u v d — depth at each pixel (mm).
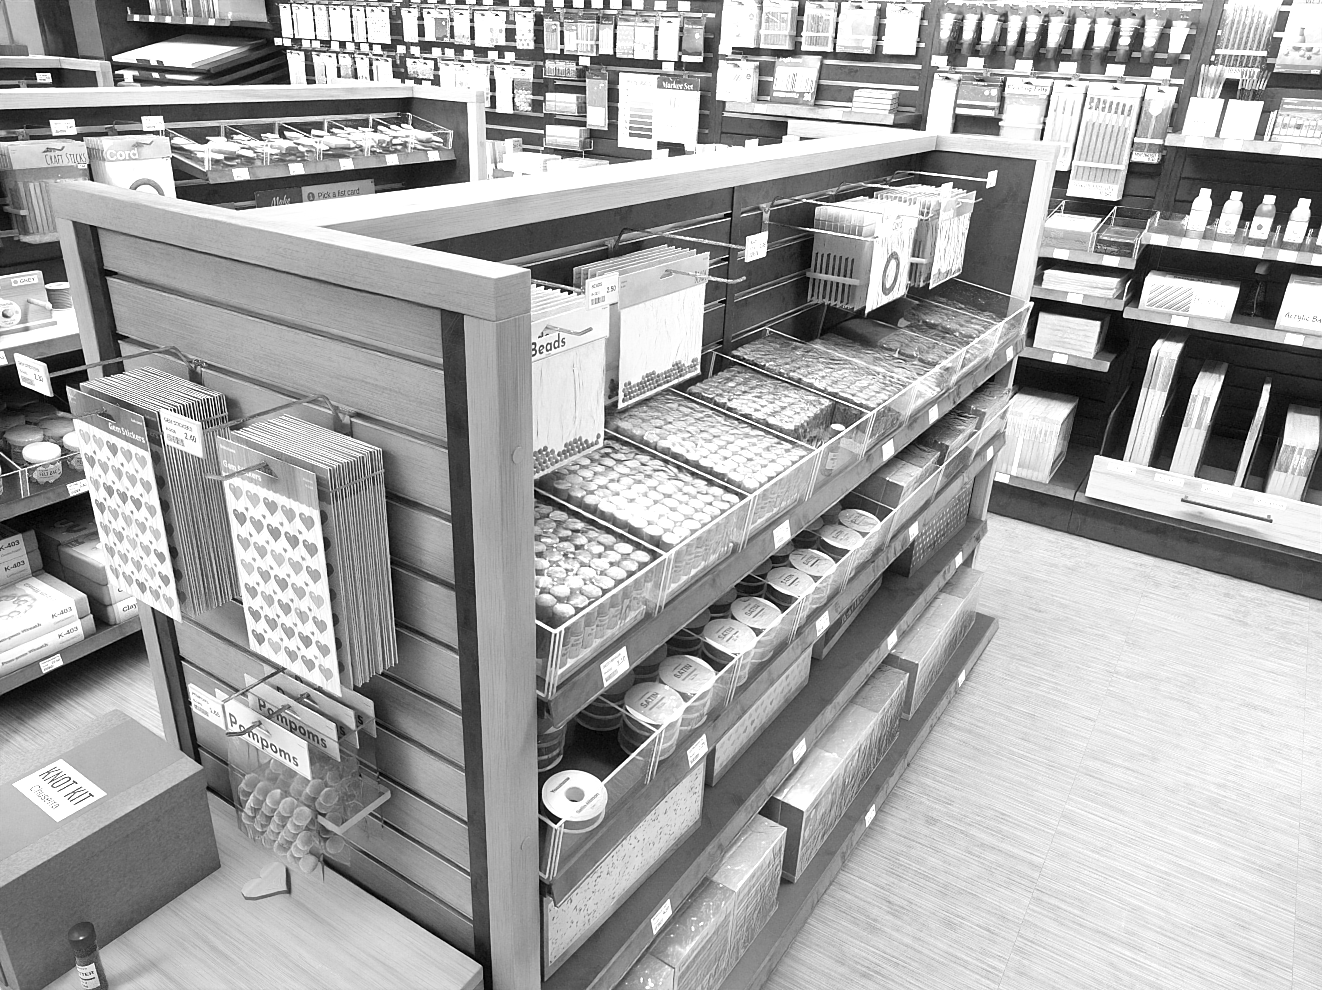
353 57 5086
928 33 3626
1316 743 2470
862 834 1937
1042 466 3448
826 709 1807
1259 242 2970
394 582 1008
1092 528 3441
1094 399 3766
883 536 1894
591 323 1155
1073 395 3800
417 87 3237
